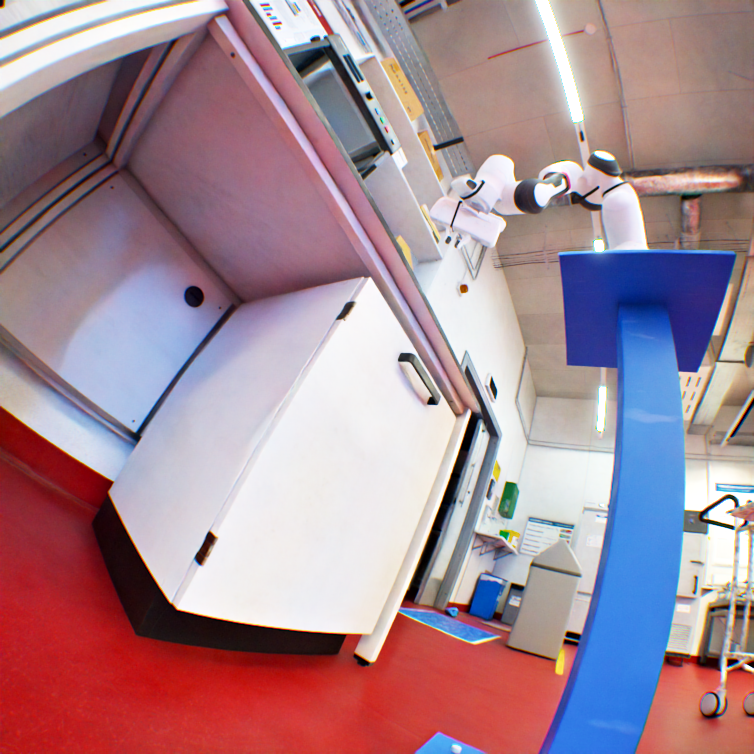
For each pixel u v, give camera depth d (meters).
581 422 4.978
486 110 2.510
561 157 2.564
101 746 0.133
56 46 0.185
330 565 0.625
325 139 0.539
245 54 0.412
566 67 1.444
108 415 0.784
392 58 1.485
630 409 0.443
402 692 0.606
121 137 0.638
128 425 0.834
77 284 0.701
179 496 0.532
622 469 0.396
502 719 0.553
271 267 0.932
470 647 1.415
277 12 1.159
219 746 0.223
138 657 0.307
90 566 0.457
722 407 3.722
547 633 1.648
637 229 0.684
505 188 0.836
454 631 1.778
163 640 0.391
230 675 0.399
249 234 0.846
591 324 0.652
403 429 0.831
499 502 4.125
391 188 1.610
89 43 0.215
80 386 0.721
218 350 0.885
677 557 0.289
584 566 3.158
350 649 0.812
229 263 0.999
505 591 3.916
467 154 2.322
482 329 3.320
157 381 0.912
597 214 2.180
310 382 0.586
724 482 3.142
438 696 0.637
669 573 0.283
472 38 2.007
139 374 0.865
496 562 4.257
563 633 1.607
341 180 0.606
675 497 0.334
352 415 0.678
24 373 0.632
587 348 0.711
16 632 0.184
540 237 3.363
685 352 0.574
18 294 0.569
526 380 5.014
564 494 4.408
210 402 0.703
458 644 1.413
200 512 0.476
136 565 0.464
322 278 0.884
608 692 0.230
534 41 1.836
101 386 0.771
